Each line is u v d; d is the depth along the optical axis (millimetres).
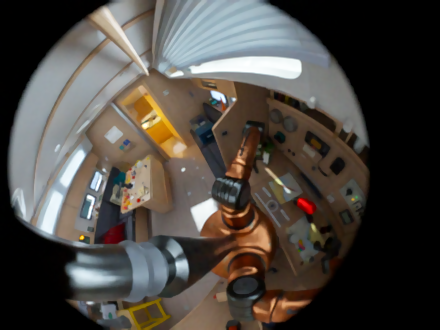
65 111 318
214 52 243
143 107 4410
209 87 1276
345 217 241
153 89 1704
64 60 90
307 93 135
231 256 340
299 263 359
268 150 739
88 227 1459
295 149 649
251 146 374
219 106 1762
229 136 839
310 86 104
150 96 1871
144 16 132
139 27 186
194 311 417
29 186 256
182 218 1849
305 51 54
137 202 1578
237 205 305
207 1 64
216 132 781
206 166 2266
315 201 502
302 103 413
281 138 721
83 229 1486
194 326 241
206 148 1914
